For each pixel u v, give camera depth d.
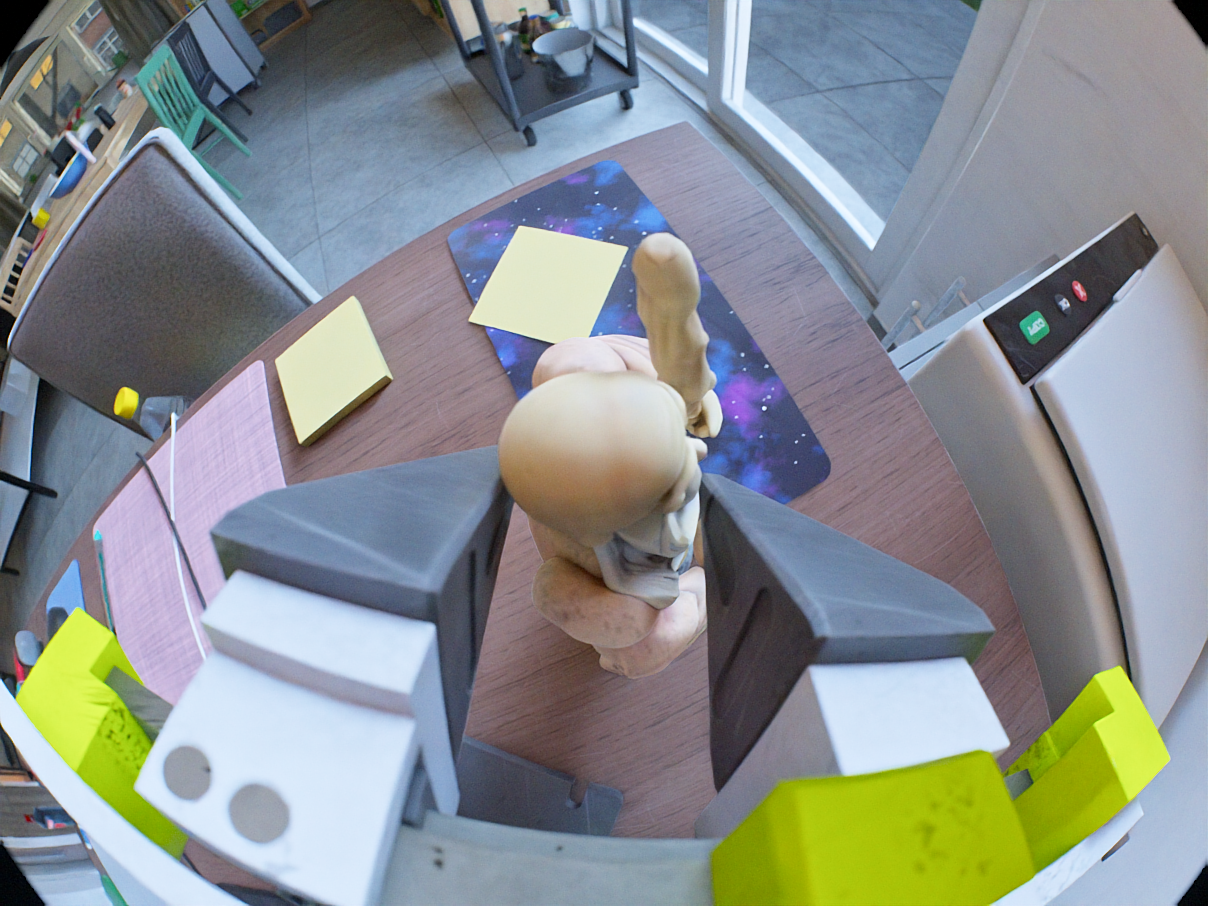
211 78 1.294
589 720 0.236
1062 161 0.337
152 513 0.296
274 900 0.195
